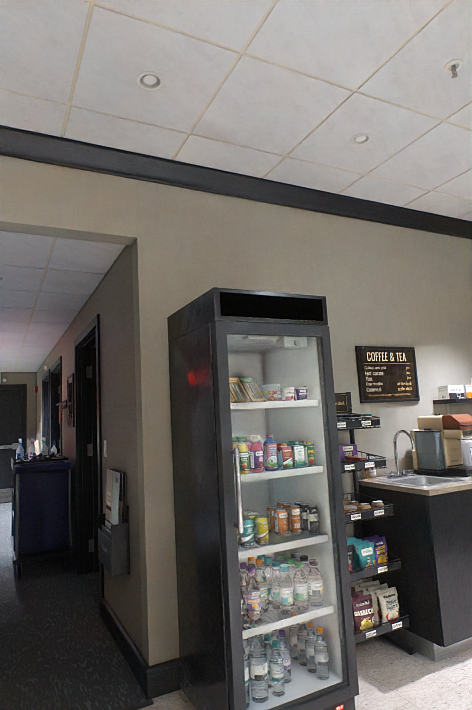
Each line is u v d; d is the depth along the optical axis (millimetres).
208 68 2056
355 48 1988
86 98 2204
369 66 2097
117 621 2966
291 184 3136
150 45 1913
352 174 3049
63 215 2530
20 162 2469
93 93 2173
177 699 2348
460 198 3491
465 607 2612
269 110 2362
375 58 2051
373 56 2038
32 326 5105
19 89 2122
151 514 2511
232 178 2957
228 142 2627
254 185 3040
